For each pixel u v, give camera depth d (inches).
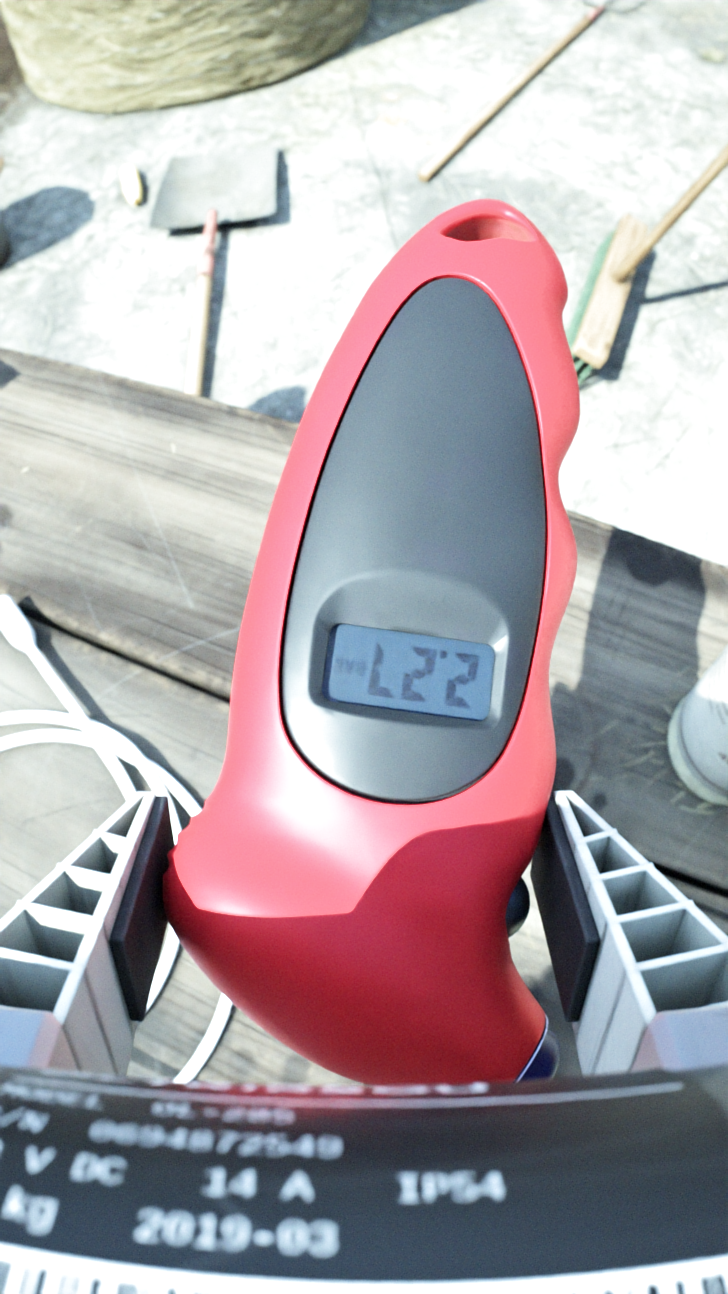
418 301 4.95
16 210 75.61
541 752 4.61
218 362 62.63
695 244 65.18
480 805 4.43
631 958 3.51
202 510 15.58
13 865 12.96
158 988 11.77
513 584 4.61
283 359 62.14
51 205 75.16
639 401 57.84
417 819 4.37
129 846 4.46
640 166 70.78
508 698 4.54
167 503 15.73
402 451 4.68
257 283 66.33
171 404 16.82
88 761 13.64
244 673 4.71
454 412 4.73
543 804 4.67
